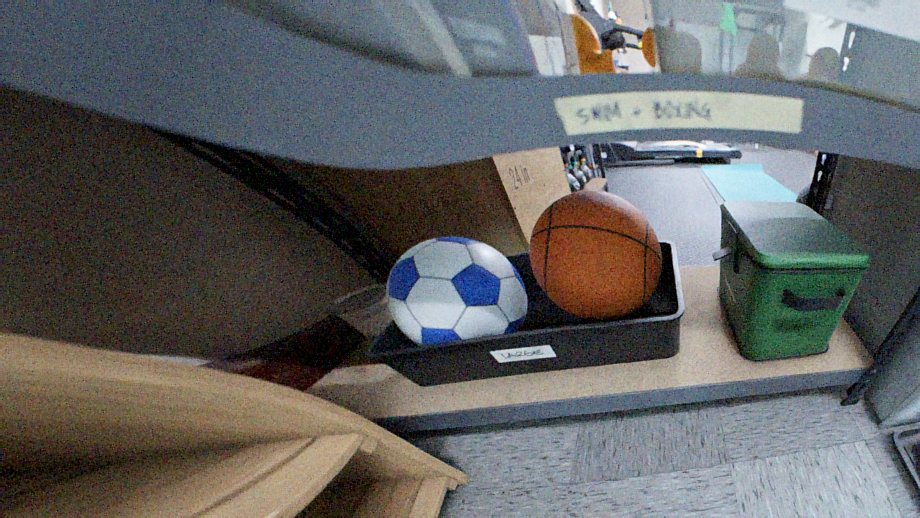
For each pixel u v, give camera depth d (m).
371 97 0.126
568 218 0.351
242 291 0.371
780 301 0.385
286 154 0.139
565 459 0.479
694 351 0.500
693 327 0.546
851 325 0.619
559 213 0.353
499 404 0.399
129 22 0.118
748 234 0.377
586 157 1.463
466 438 0.486
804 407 0.588
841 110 0.177
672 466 0.485
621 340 0.418
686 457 0.498
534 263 0.383
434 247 0.313
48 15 0.119
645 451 0.501
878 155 0.208
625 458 0.489
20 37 0.123
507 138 0.155
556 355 0.416
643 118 0.167
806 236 0.389
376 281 0.538
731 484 0.470
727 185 1.844
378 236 0.504
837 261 0.346
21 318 0.301
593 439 0.510
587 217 0.356
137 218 0.339
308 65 0.120
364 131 0.134
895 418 0.518
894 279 0.468
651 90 0.154
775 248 0.350
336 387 0.392
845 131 0.191
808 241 0.376
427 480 0.378
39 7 0.118
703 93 0.160
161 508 0.205
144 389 0.177
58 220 0.318
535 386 0.427
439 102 0.131
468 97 0.132
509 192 0.534
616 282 0.403
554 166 0.776
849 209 0.558
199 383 0.181
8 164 0.316
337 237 0.440
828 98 0.170
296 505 0.208
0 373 0.161
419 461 0.338
